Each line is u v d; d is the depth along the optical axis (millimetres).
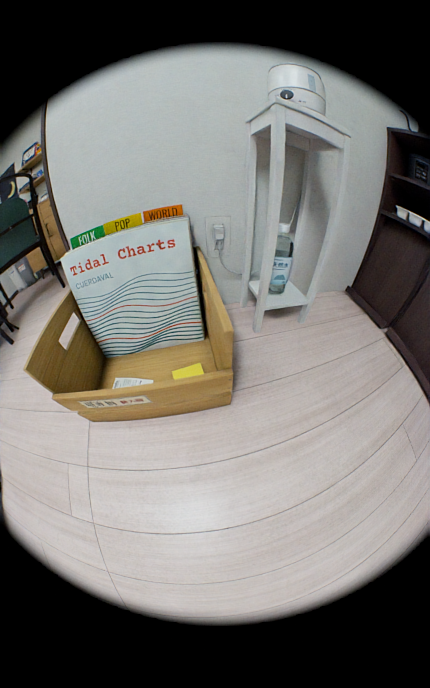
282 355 444
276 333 502
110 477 226
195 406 317
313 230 441
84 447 260
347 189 322
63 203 214
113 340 404
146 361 427
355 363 406
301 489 214
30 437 225
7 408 253
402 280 385
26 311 722
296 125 117
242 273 500
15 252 413
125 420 319
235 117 169
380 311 517
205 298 371
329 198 354
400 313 419
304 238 462
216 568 99
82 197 229
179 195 312
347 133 100
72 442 261
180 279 356
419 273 299
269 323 532
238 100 125
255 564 102
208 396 307
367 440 251
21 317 676
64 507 130
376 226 412
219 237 401
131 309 368
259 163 275
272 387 381
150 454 276
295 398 357
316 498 192
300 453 268
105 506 173
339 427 291
